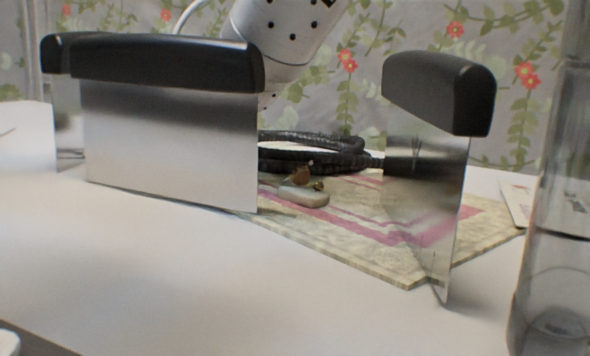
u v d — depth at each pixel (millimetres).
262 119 761
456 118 255
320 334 253
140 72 407
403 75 354
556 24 565
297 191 435
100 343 235
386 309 281
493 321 276
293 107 734
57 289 280
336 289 300
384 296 295
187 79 389
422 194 331
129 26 839
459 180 269
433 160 313
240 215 406
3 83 888
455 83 254
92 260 317
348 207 435
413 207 350
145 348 233
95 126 455
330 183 504
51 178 477
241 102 383
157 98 417
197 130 407
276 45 401
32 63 912
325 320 266
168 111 415
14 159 534
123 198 435
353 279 314
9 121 730
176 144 419
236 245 353
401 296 296
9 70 893
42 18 887
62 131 493
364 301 288
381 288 305
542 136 595
